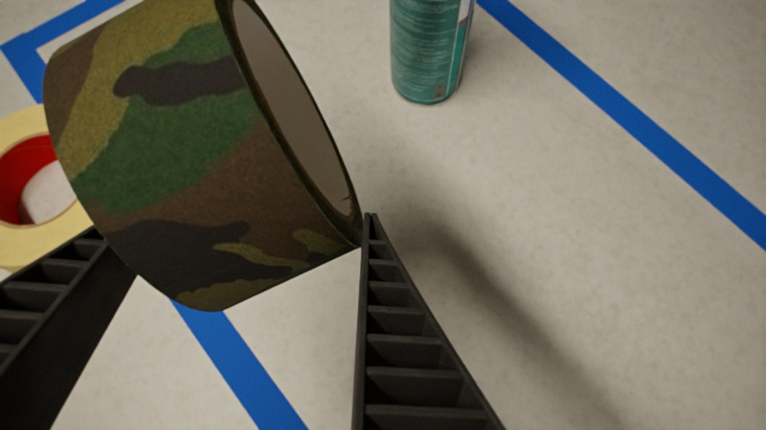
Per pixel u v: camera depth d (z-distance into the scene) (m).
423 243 0.382
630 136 0.416
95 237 0.143
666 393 0.338
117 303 0.143
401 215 0.391
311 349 0.352
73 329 0.121
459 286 0.368
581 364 0.346
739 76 0.439
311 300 0.366
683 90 0.433
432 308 0.362
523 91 0.435
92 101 0.130
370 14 0.470
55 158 0.410
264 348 0.353
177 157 0.127
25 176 0.401
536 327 0.356
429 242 0.382
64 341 0.117
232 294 0.160
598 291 0.366
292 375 0.345
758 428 0.328
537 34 0.459
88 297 0.127
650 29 0.460
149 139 0.127
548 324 0.357
